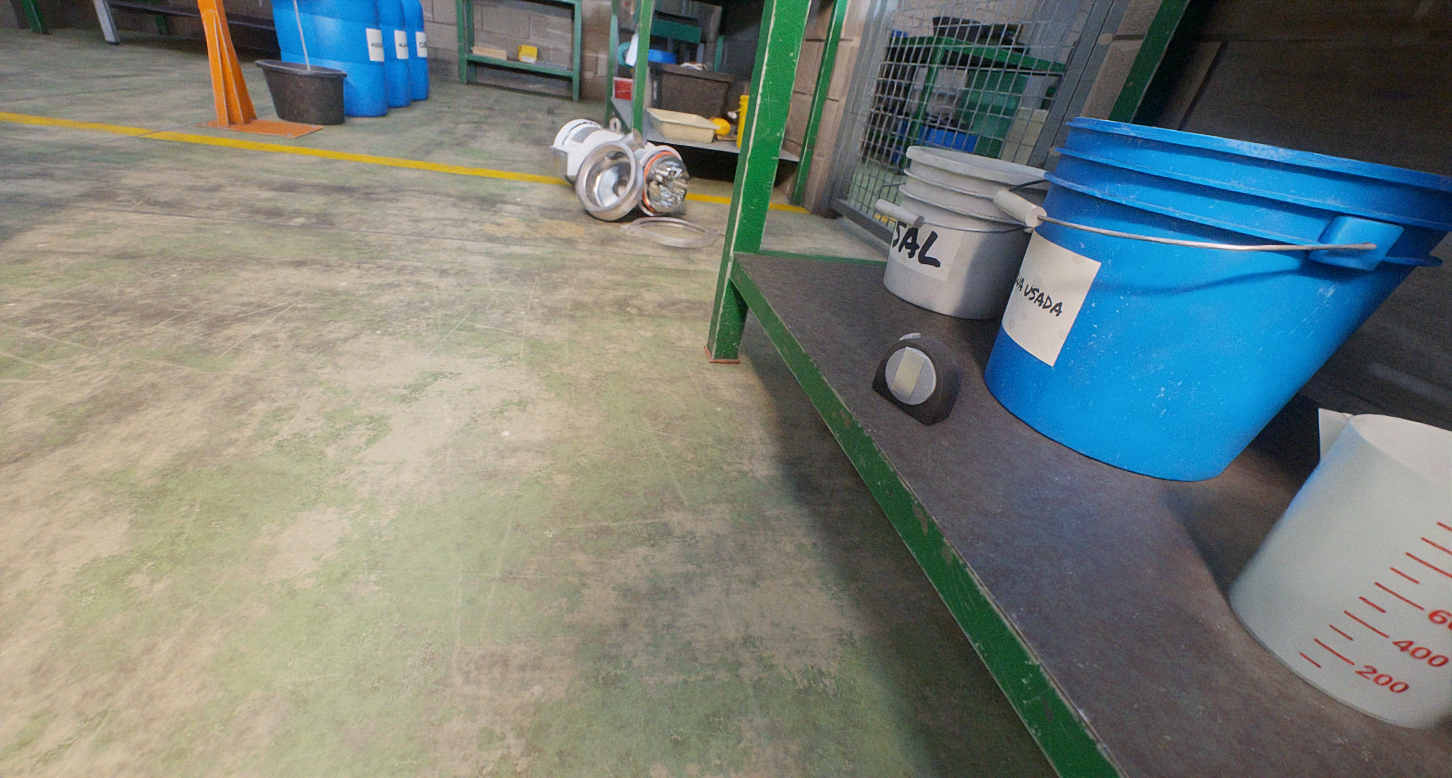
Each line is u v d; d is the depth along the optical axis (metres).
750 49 3.108
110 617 0.437
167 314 0.833
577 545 0.574
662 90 2.642
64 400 0.639
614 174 1.683
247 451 0.615
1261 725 0.286
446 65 4.955
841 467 0.766
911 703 0.480
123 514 0.520
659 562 0.571
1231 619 0.349
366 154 1.929
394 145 2.130
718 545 0.604
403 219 1.387
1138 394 0.453
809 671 0.491
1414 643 0.276
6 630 0.417
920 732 0.459
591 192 1.686
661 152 1.680
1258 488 0.497
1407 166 0.653
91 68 2.543
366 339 0.861
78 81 2.239
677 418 0.807
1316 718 0.295
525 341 0.937
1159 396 0.447
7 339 0.720
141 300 0.856
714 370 0.953
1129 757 0.260
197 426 0.637
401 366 0.811
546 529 0.586
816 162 2.225
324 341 0.837
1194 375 0.430
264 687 0.411
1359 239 0.351
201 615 0.450
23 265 0.892
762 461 0.749
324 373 0.766
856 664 0.505
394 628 0.466
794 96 2.467
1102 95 1.031
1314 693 0.309
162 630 0.435
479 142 2.468
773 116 0.790
